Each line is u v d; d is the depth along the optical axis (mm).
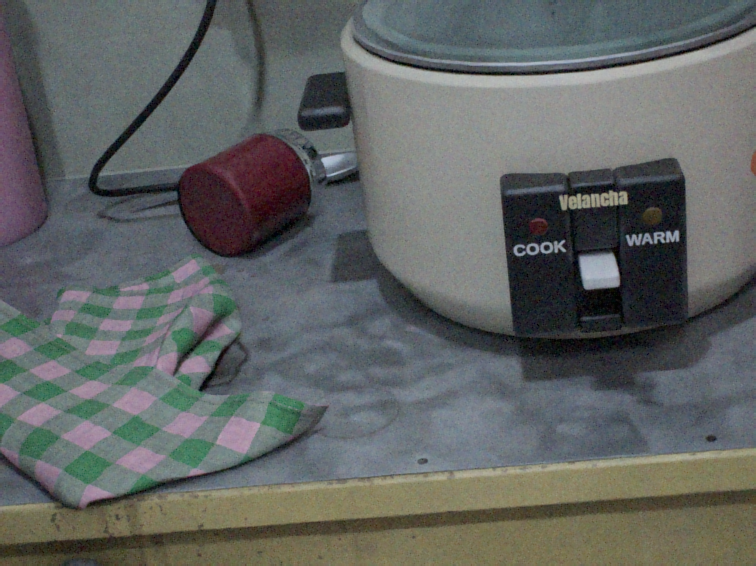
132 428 682
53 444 668
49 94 1035
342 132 1040
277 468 658
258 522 655
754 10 696
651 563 689
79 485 644
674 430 647
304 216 935
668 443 637
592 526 679
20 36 1014
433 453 654
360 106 726
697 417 654
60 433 675
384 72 686
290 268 862
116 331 795
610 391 685
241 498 648
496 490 641
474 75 654
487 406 686
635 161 655
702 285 699
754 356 698
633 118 645
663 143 654
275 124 1039
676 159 657
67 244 941
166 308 821
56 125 1046
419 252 724
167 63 1019
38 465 660
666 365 701
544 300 672
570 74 638
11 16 1007
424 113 675
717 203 681
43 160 1060
